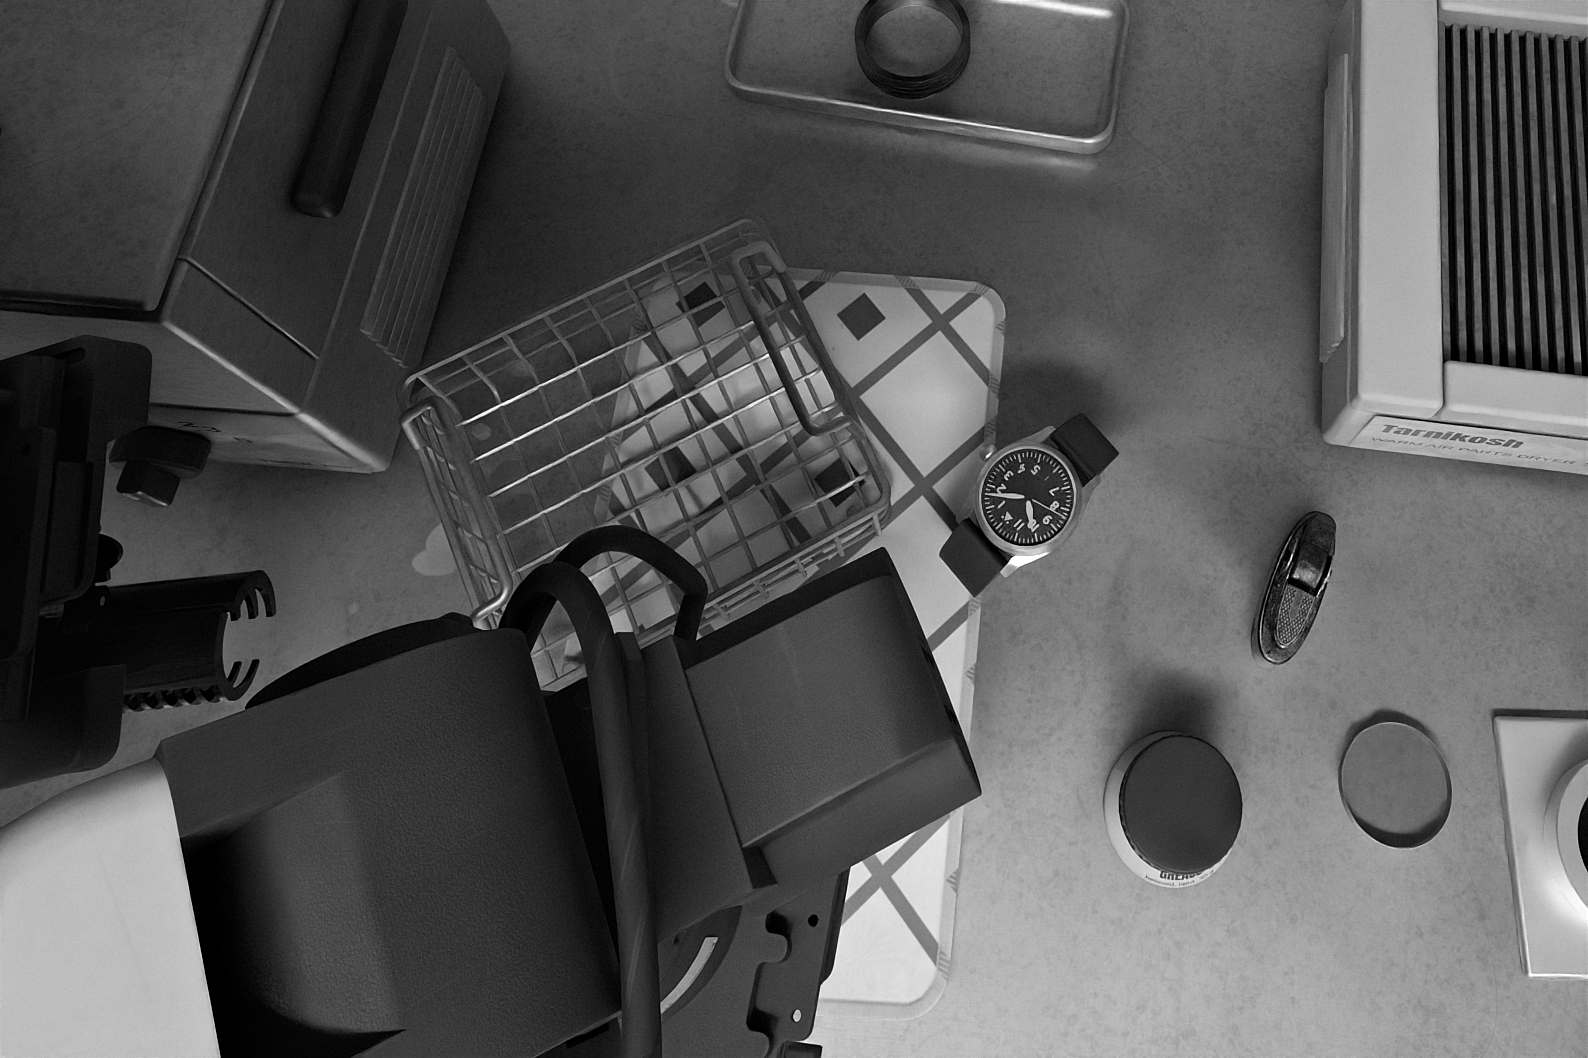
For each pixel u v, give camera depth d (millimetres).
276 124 508
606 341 671
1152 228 707
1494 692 633
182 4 494
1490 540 658
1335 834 608
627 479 644
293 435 579
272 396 530
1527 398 599
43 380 411
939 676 401
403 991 270
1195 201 714
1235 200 716
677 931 326
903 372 668
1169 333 687
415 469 645
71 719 392
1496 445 632
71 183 468
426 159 628
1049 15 747
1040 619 634
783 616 373
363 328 589
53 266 457
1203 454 665
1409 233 624
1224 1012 581
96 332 473
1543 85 670
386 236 602
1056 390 673
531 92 718
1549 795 613
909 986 575
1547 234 647
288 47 510
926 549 638
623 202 698
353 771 283
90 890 259
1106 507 654
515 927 282
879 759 339
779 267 617
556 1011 279
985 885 593
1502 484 668
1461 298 627
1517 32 680
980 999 578
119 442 579
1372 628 640
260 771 277
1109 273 697
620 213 696
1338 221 657
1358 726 624
